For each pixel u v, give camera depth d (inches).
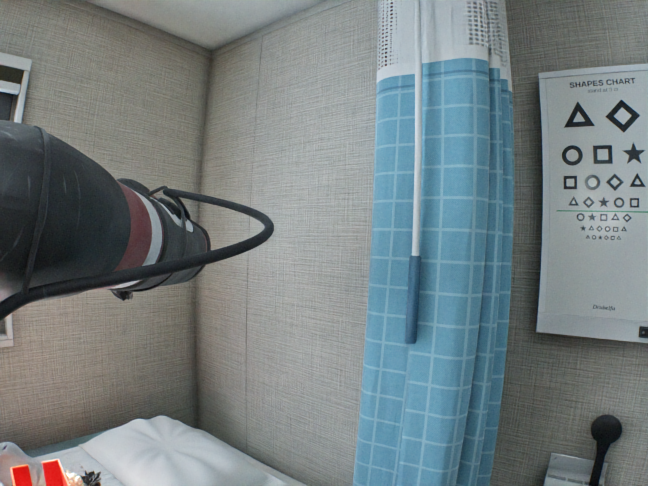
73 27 34.82
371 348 27.20
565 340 28.43
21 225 6.01
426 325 23.86
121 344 42.21
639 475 23.81
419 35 23.48
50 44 33.14
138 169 43.32
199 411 50.78
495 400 25.09
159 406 46.21
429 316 23.79
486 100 22.84
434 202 23.79
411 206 26.03
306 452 39.23
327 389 37.69
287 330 40.90
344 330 36.61
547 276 27.80
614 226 24.83
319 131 38.74
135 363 43.65
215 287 48.29
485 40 23.82
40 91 33.12
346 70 36.86
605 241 25.22
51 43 33.21
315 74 39.20
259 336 43.44
